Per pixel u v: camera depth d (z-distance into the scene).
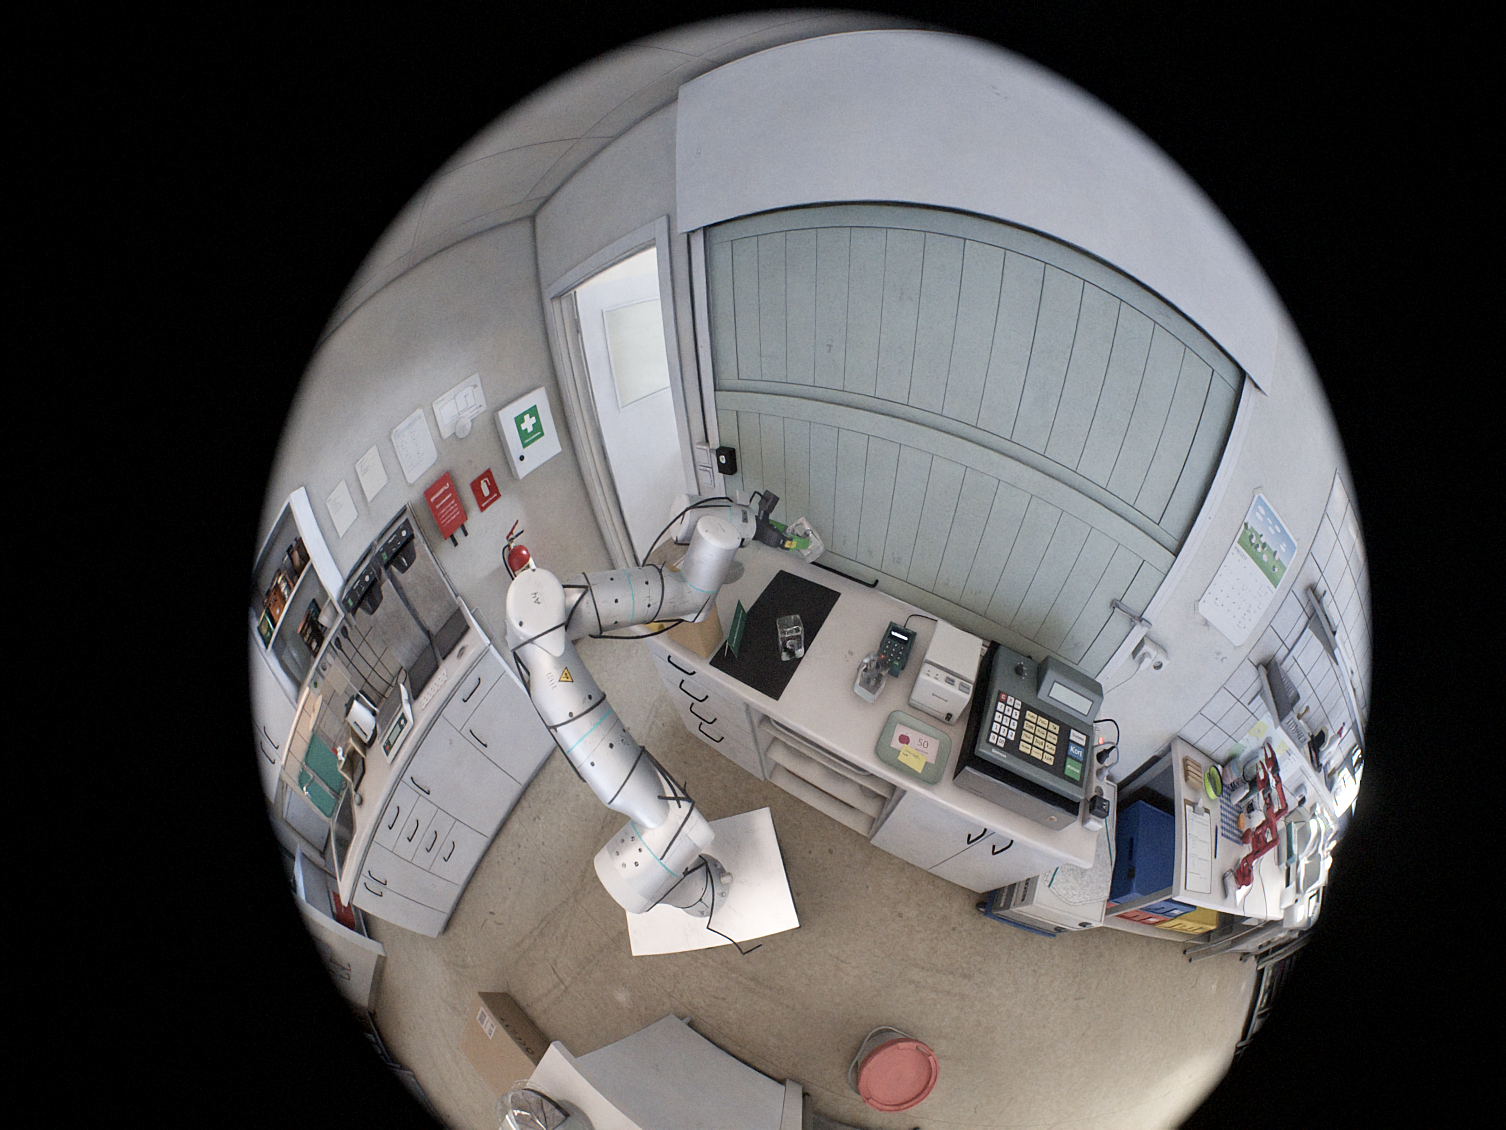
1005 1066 0.766
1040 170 0.171
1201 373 0.259
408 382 0.505
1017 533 0.819
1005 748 0.717
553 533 1.771
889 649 1.006
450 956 0.764
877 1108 0.617
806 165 0.358
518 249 0.625
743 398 0.965
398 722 0.709
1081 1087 0.504
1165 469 0.470
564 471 1.675
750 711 1.174
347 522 0.429
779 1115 0.555
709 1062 0.726
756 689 0.971
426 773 0.847
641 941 0.657
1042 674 0.770
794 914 0.736
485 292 0.633
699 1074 0.620
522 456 1.264
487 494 1.241
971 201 0.309
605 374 1.462
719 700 1.211
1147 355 0.347
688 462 1.309
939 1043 0.920
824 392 0.862
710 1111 0.450
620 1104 0.302
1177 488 0.466
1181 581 0.591
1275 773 0.355
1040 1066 0.704
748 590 1.210
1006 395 0.631
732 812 1.614
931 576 1.064
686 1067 0.623
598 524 2.085
